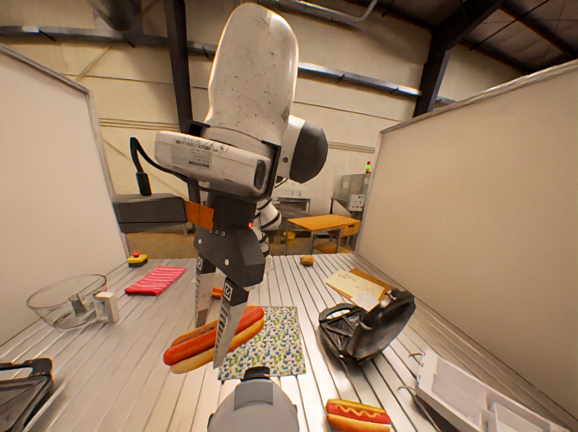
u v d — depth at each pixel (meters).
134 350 0.469
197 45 4.398
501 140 0.502
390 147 0.975
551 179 0.400
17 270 0.468
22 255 0.483
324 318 0.587
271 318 0.631
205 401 0.372
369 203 1.171
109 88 4.540
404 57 5.658
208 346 0.190
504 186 0.499
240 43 0.123
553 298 0.392
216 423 0.204
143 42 4.204
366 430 0.315
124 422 0.320
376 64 5.587
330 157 6.370
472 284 0.583
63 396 0.338
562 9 3.906
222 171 0.094
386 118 6.234
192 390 0.390
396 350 0.529
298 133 0.223
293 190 6.532
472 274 0.584
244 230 0.161
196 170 0.095
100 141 0.754
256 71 0.127
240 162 0.095
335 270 1.031
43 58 4.003
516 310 0.464
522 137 0.453
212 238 0.176
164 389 0.385
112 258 0.850
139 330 0.534
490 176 0.533
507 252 0.491
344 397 0.398
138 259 0.889
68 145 0.626
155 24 4.274
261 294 0.767
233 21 0.126
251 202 0.156
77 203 0.669
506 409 0.319
